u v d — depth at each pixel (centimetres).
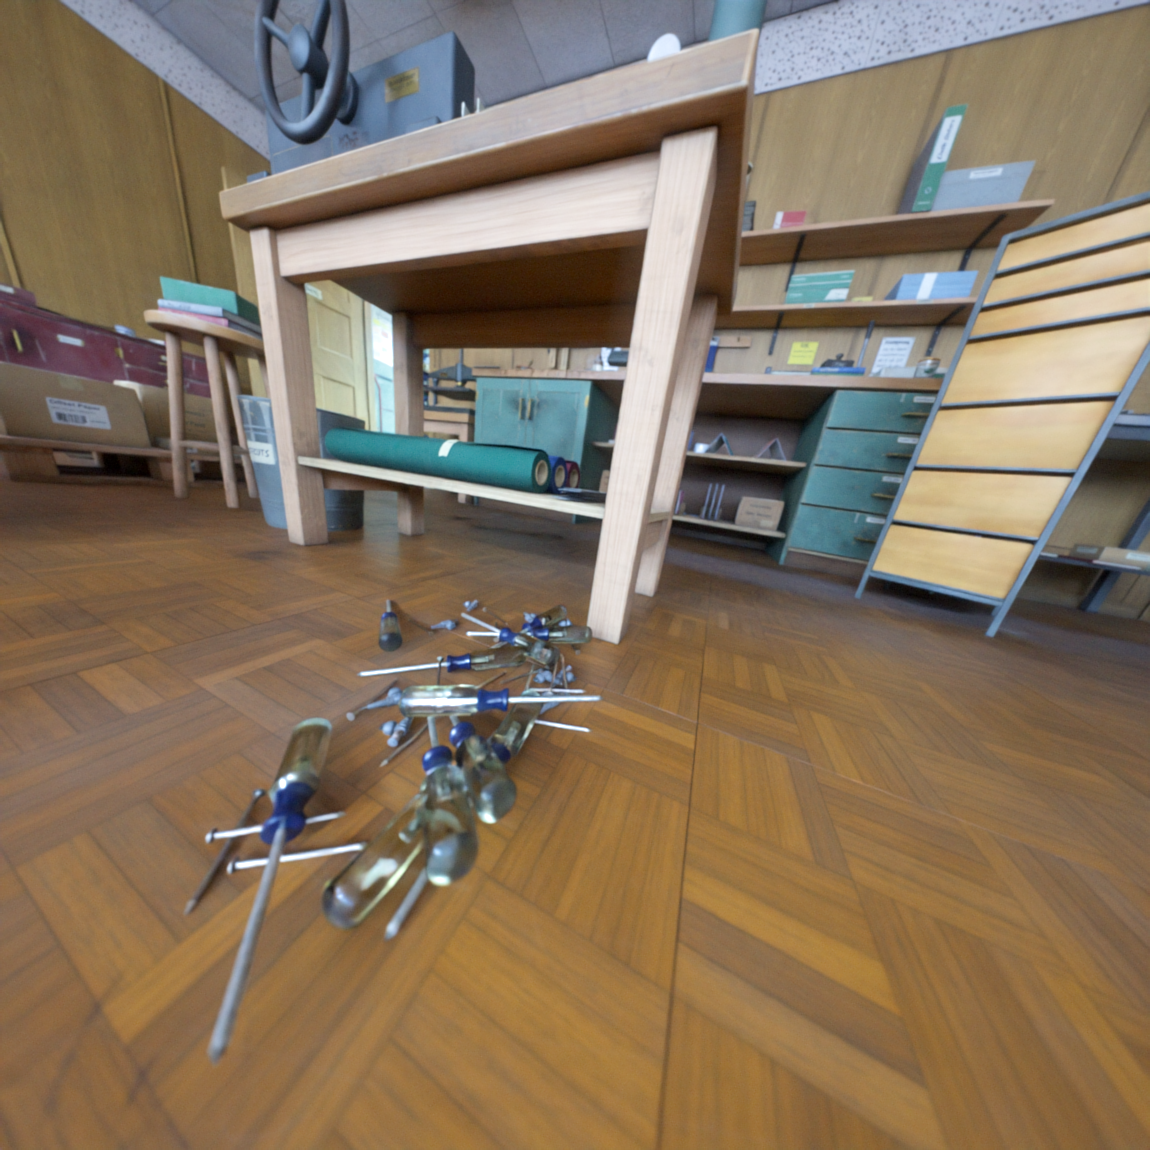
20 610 42.5
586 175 44.5
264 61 53.9
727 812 29.3
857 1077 16.3
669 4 177.2
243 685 35.5
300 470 81.6
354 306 318.0
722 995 18.3
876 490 155.5
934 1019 18.7
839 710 47.9
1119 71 143.4
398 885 20.9
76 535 70.9
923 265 177.9
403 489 111.2
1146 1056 18.5
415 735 31.8
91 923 17.4
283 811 21.2
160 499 115.8
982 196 150.0
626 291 71.4
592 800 28.5
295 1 197.0
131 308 234.3
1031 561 92.8
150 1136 12.4
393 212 56.6
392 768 28.6
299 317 74.5
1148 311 78.6
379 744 30.8
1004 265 93.8
